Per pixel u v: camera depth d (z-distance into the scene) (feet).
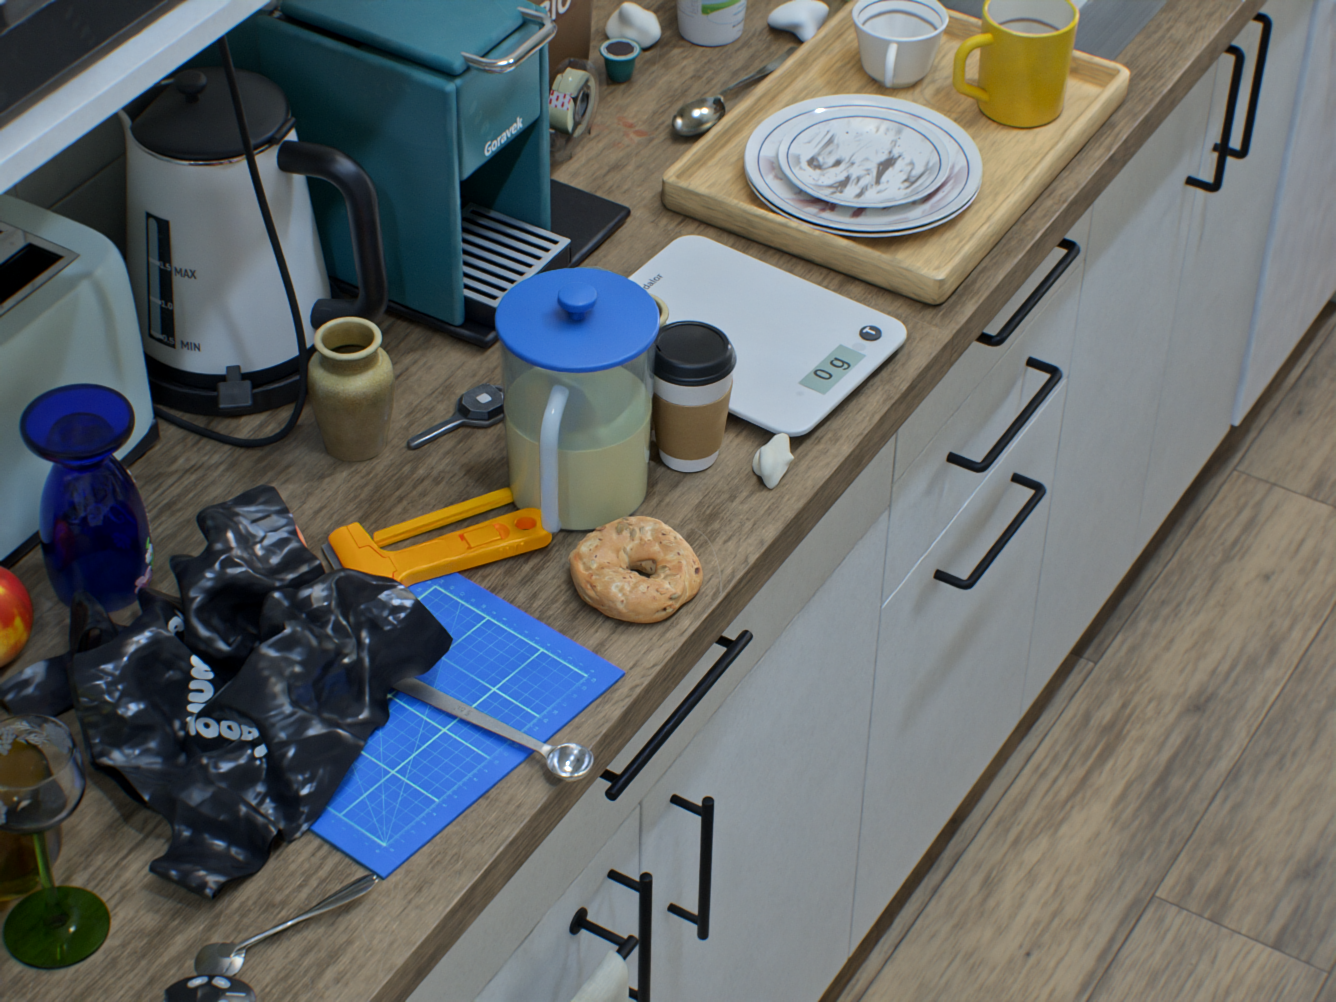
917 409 7.590
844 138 7.734
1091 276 8.586
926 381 7.157
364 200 6.609
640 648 6.308
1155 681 10.441
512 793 5.966
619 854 6.831
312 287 6.890
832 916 8.640
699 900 7.172
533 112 7.026
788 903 8.191
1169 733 10.238
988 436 8.251
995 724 9.524
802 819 8.017
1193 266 9.625
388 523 6.614
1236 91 8.835
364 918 5.698
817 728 7.834
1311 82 10.039
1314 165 10.553
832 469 6.791
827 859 8.375
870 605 7.851
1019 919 9.555
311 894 5.743
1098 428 9.303
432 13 6.803
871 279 7.337
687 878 7.333
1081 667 10.491
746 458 6.816
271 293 6.776
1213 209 9.582
